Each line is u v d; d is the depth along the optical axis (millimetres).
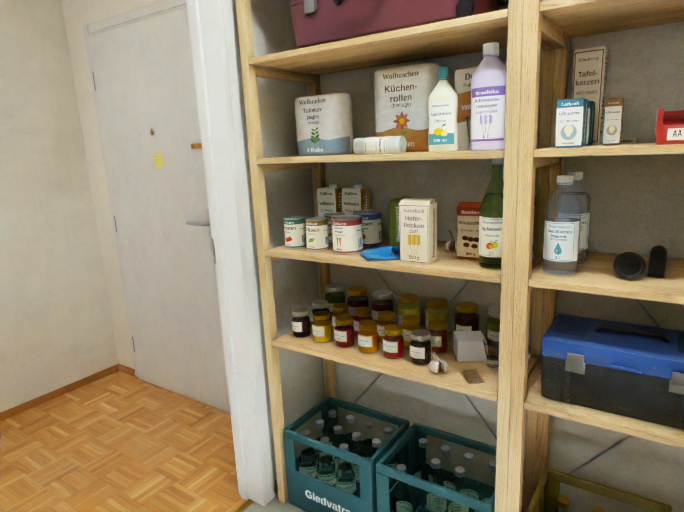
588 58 1304
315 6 1397
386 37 1299
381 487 1660
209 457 2269
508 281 1253
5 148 2593
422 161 1742
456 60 1601
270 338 1794
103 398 2870
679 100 1298
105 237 3016
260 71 1638
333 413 2028
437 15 1223
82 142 2925
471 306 1660
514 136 1171
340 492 1776
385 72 1535
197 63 1620
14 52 2589
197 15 1579
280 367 1966
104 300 3126
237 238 1705
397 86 1529
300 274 2022
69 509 1974
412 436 1878
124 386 3008
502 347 1299
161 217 2603
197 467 2201
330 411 2043
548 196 1491
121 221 2822
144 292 2842
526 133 1154
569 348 1247
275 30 1777
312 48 1435
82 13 2673
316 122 1660
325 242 1676
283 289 1940
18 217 2673
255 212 1703
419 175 1759
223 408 2649
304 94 1944
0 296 2634
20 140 2649
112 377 3138
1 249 2618
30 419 2674
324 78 1897
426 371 1498
